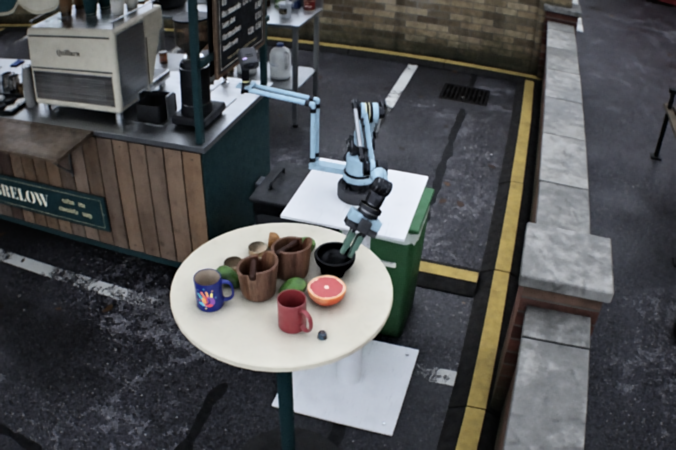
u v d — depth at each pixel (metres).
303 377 3.010
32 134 3.040
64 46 2.977
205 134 3.038
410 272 3.022
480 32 6.311
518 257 3.811
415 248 2.954
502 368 2.695
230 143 3.242
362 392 2.945
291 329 1.810
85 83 3.058
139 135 3.023
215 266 2.056
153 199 3.199
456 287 3.578
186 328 1.816
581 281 2.356
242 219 3.599
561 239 2.580
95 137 3.102
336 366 3.077
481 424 2.749
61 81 3.097
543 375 2.169
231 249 2.133
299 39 6.942
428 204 3.034
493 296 3.481
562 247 2.534
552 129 3.808
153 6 3.186
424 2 6.314
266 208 3.038
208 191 3.106
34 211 3.540
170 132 3.051
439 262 3.772
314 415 2.821
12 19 7.891
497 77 6.275
